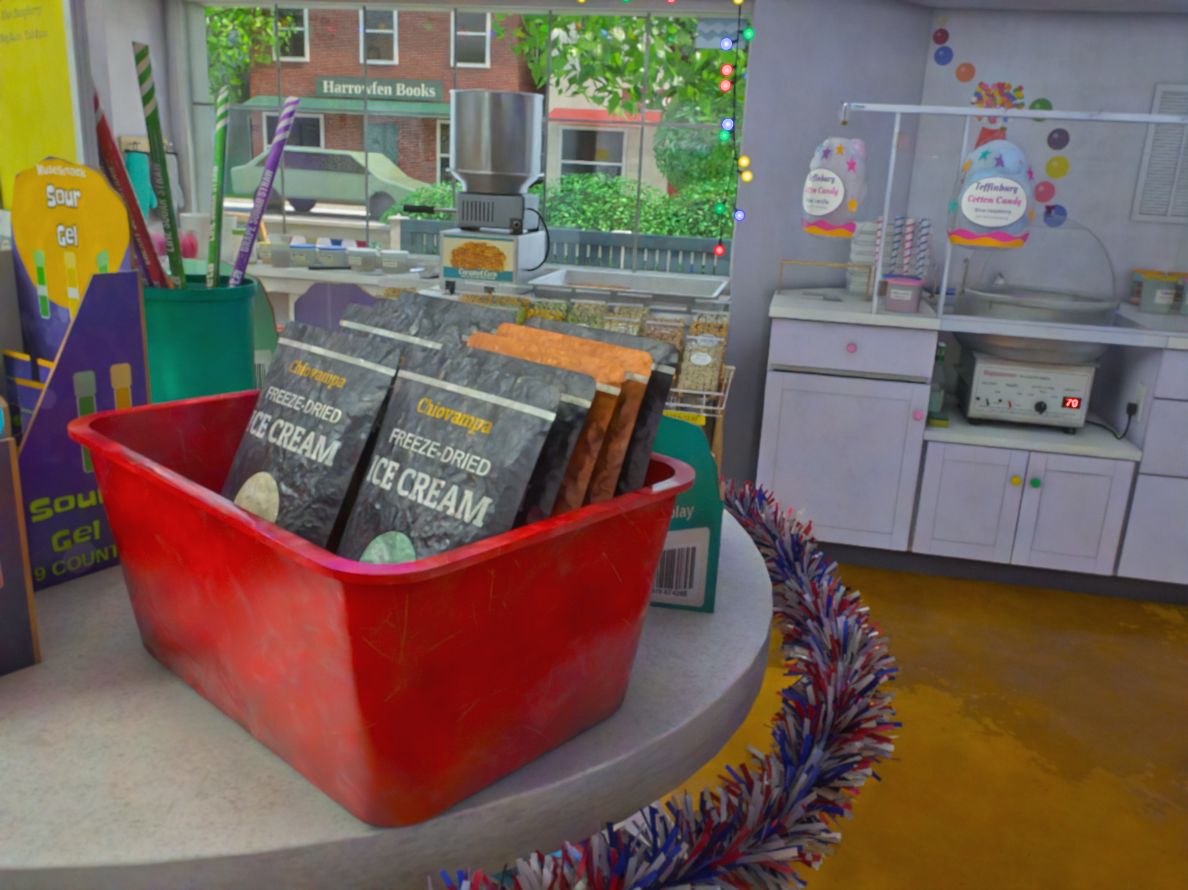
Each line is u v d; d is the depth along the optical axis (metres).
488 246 3.489
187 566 0.468
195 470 0.580
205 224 4.104
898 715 2.533
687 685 0.552
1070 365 3.237
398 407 0.496
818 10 3.481
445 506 0.448
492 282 3.521
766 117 3.476
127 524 0.508
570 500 0.470
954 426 3.339
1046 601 3.280
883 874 1.949
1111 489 3.180
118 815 0.422
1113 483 3.174
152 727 0.486
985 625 3.077
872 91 3.725
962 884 1.933
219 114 1.054
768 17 3.369
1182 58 3.664
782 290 3.695
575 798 0.469
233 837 0.412
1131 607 3.268
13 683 0.519
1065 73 3.756
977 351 3.320
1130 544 3.219
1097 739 2.470
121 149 3.971
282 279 4.080
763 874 0.475
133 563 0.520
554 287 3.434
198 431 0.579
